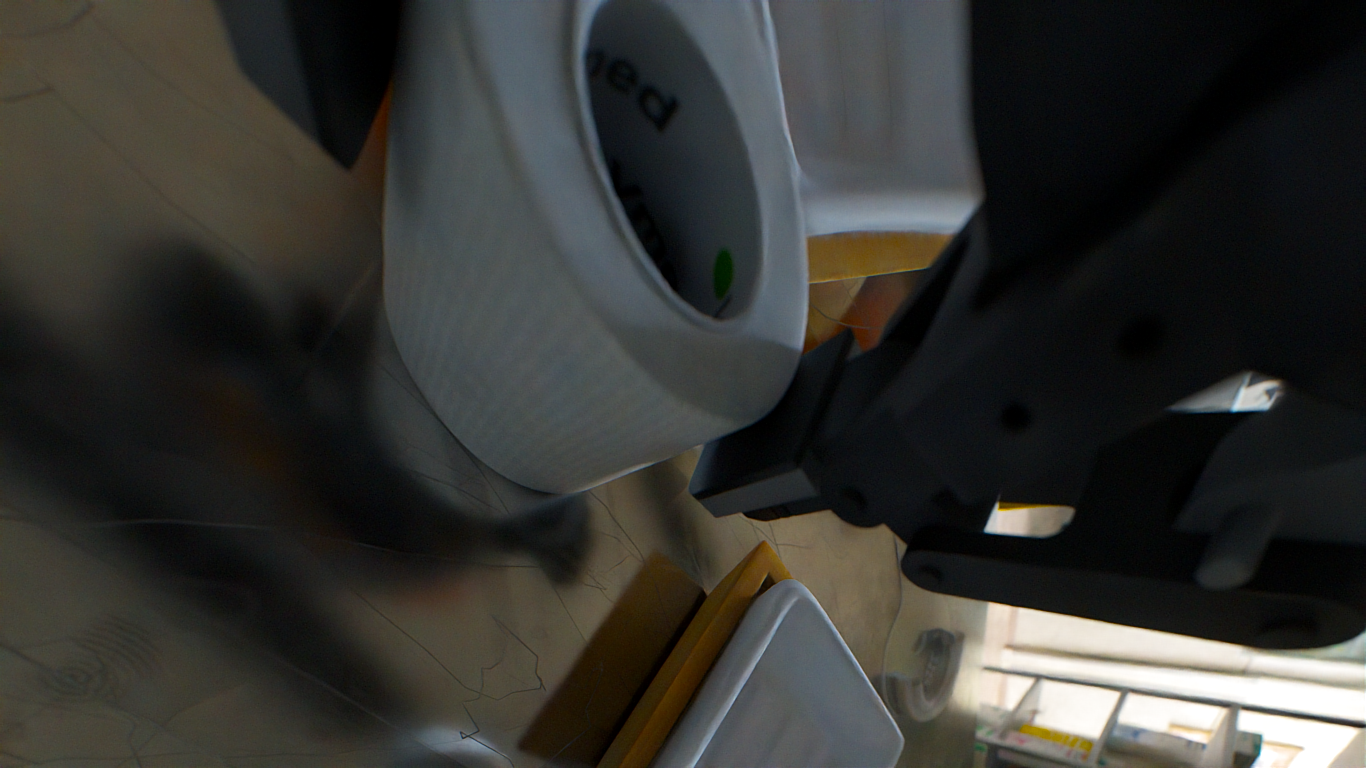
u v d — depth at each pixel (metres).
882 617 0.227
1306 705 2.171
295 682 0.079
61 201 0.052
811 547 0.170
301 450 0.071
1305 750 2.320
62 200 0.052
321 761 0.085
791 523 0.158
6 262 0.051
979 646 0.357
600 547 0.111
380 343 0.074
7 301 0.052
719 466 0.073
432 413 0.081
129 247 0.056
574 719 0.120
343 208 0.067
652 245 0.061
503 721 0.107
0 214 0.050
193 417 0.063
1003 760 1.933
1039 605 0.063
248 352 0.065
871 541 0.198
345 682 0.084
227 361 0.064
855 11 0.097
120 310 0.057
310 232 0.066
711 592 0.135
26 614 0.059
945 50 0.107
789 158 0.052
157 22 0.053
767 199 0.051
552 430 0.066
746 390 0.057
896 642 0.244
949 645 0.279
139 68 0.053
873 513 0.059
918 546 0.063
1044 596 0.060
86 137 0.052
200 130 0.057
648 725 0.101
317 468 0.073
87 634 0.062
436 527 0.086
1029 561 0.055
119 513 0.061
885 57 0.104
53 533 0.058
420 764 0.097
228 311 0.063
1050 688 3.107
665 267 0.063
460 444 0.085
